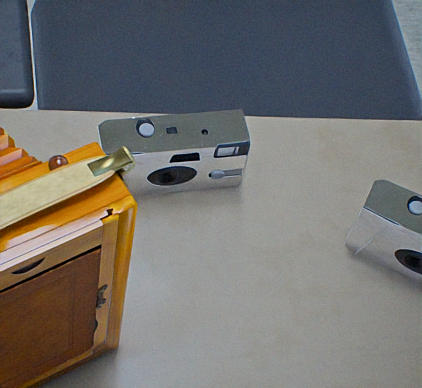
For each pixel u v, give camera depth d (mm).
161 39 1286
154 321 786
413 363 792
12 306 612
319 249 835
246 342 785
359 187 872
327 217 852
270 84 1268
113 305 703
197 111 1234
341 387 775
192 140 803
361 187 872
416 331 806
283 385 770
